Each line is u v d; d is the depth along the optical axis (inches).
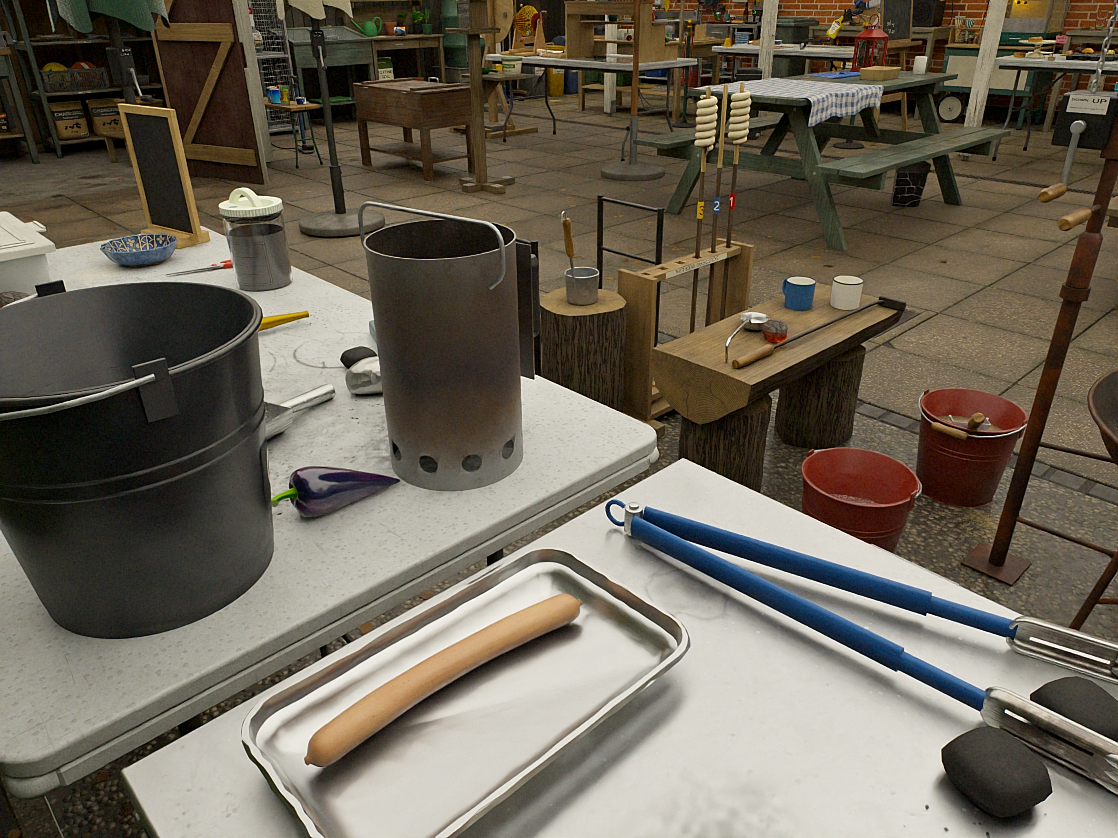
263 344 52.20
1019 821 18.27
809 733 20.48
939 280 152.86
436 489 36.59
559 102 403.04
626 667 22.53
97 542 26.06
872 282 152.33
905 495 75.20
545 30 428.62
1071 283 64.69
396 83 249.65
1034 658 22.67
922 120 204.09
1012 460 95.32
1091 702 19.83
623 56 272.62
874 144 282.03
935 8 323.01
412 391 34.58
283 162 268.43
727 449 82.98
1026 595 73.92
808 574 25.28
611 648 23.18
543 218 198.28
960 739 19.04
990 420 89.10
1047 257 164.86
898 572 26.05
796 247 173.51
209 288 31.58
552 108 382.86
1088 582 75.42
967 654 22.83
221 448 27.23
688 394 81.13
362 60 338.10
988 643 23.20
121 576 26.95
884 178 162.42
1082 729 19.05
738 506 29.48
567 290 92.55
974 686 20.60
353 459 39.18
